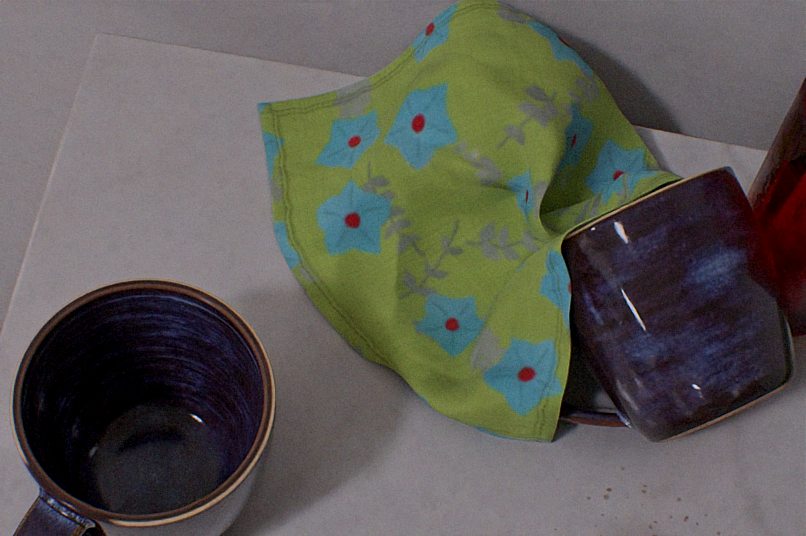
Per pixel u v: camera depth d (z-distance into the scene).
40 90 0.736
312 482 0.522
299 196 0.578
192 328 0.482
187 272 0.558
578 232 0.494
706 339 0.484
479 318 0.560
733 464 0.543
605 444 0.542
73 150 0.579
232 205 0.575
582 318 0.504
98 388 0.503
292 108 0.599
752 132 0.675
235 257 0.563
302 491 0.520
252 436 0.491
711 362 0.485
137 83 0.598
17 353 0.534
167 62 0.605
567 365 0.506
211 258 0.562
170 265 0.559
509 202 0.564
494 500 0.526
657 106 0.668
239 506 0.455
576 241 0.495
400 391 0.543
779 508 0.536
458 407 0.525
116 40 0.608
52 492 0.423
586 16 0.615
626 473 0.537
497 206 0.567
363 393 0.541
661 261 0.484
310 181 0.581
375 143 0.568
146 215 0.568
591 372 0.521
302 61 0.678
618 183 0.542
